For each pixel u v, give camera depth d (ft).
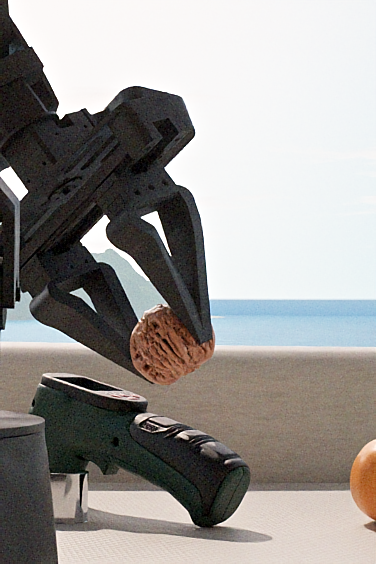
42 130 2.352
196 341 2.219
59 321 2.340
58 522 2.508
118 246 2.199
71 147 2.365
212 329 2.239
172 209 2.280
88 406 2.658
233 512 2.488
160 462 2.519
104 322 2.326
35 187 2.271
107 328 2.319
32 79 2.471
